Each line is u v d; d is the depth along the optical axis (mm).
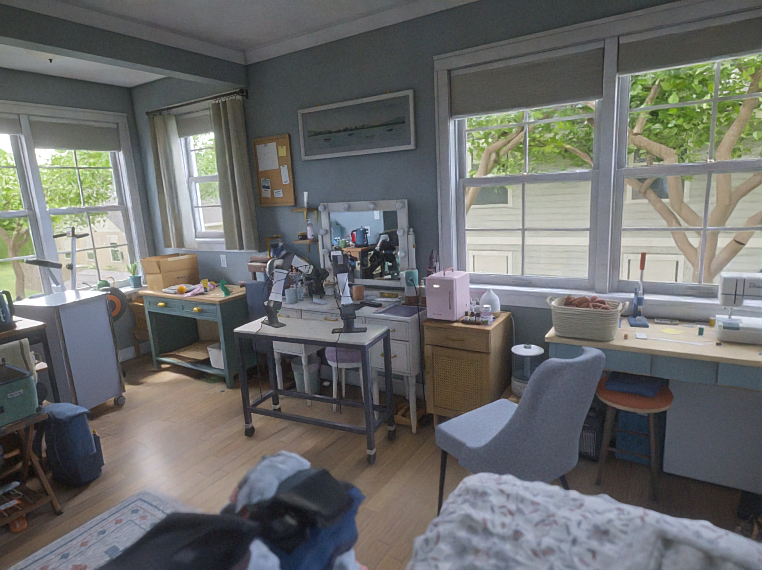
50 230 3967
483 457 1764
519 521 1102
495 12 2581
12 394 2131
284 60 3418
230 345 3711
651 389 2124
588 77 2417
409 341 2752
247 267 4082
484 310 2579
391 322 2793
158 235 4692
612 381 2228
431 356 2779
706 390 2327
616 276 2594
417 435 2868
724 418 2273
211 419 3232
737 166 2218
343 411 3239
